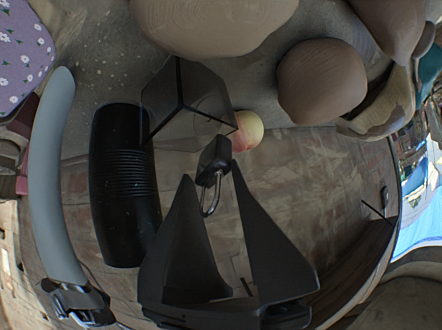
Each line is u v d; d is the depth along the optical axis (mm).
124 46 88
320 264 340
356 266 252
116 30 66
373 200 523
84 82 94
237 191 72
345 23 86
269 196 361
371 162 608
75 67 61
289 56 133
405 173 1555
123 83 130
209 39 63
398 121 179
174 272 53
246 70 171
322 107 136
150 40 56
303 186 405
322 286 259
